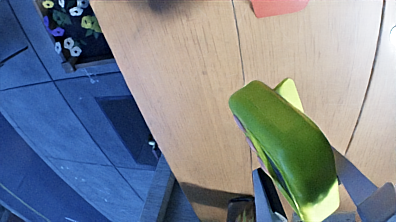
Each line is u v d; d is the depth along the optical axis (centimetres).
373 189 7.2
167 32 23.1
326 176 8.7
